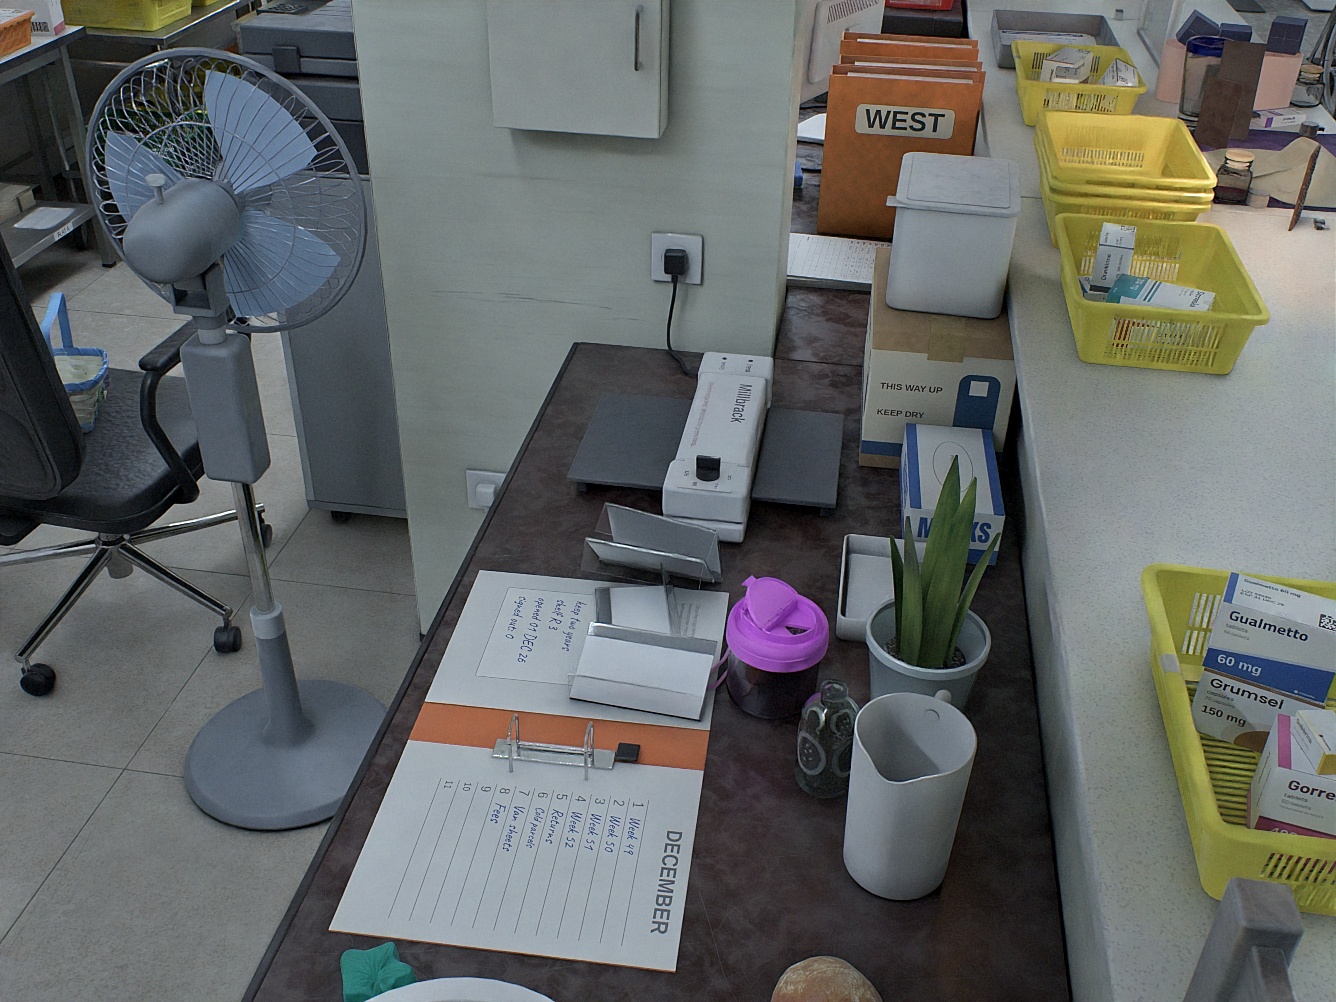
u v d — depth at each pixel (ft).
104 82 17.079
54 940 6.762
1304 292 5.967
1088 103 7.873
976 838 4.235
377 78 6.749
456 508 8.185
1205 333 5.362
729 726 4.657
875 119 8.217
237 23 13.619
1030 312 5.726
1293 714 3.304
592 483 6.004
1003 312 5.955
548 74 6.319
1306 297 5.920
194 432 8.400
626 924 3.910
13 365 6.650
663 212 6.896
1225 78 7.811
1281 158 7.465
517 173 6.909
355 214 8.455
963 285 5.813
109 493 7.785
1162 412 4.981
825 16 9.589
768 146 6.613
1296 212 6.555
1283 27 8.218
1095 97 7.841
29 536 9.808
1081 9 10.783
